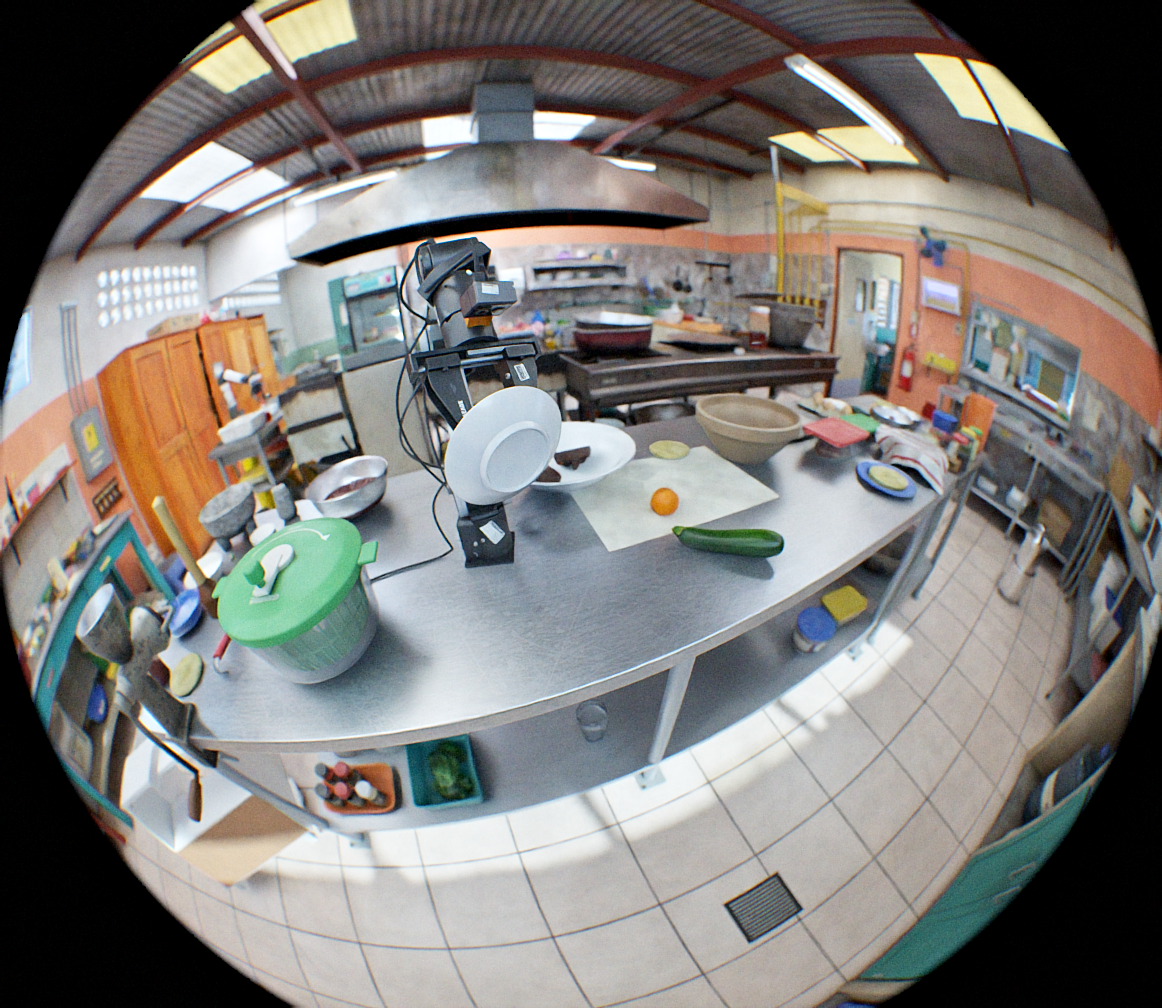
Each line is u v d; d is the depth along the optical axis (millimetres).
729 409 1007
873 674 1135
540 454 383
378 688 410
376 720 367
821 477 821
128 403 1126
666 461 928
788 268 3805
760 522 687
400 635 494
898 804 621
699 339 2597
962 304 1835
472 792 778
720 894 570
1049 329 959
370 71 797
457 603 554
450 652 471
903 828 526
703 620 500
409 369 327
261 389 1972
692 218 2314
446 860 699
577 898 615
